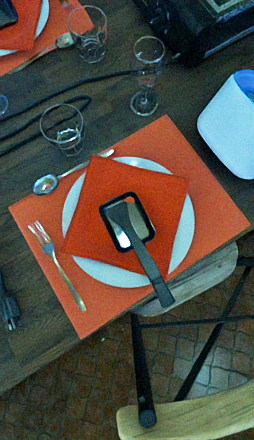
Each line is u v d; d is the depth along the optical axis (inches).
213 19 21.04
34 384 46.71
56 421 45.35
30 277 21.24
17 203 22.62
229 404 16.91
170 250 20.57
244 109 17.70
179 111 24.39
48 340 20.17
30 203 22.60
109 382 46.60
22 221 22.26
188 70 25.37
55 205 22.53
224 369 46.81
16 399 46.19
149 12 25.10
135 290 20.88
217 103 19.19
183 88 24.93
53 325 20.41
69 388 46.45
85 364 47.26
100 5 27.27
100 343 48.05
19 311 20.29
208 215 22.15
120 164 22.17
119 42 26.20
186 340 47.92
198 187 22.71
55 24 26.79
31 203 22.60
